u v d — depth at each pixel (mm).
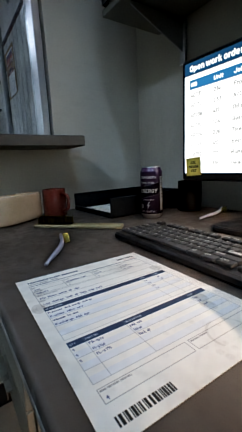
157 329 259
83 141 889
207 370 204
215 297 313
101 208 978
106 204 1073
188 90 698
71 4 956
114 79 1098
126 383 196
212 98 646
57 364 220
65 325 273
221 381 194
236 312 280
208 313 281
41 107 977
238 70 585
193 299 312
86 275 397
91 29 1011
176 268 408
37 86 976
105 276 390
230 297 311
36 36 932
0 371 773
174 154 1052
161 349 230
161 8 830
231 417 167
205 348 228
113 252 499
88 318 284
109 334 255
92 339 248
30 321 284
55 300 326
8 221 763
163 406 176
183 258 413
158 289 341
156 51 1046
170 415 170
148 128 1156
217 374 200
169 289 340
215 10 817
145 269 409
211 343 234
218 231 593
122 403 180
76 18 973
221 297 313
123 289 347
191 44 906
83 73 1018
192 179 739
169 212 870
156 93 1082
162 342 239
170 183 1096
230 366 207
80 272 410
